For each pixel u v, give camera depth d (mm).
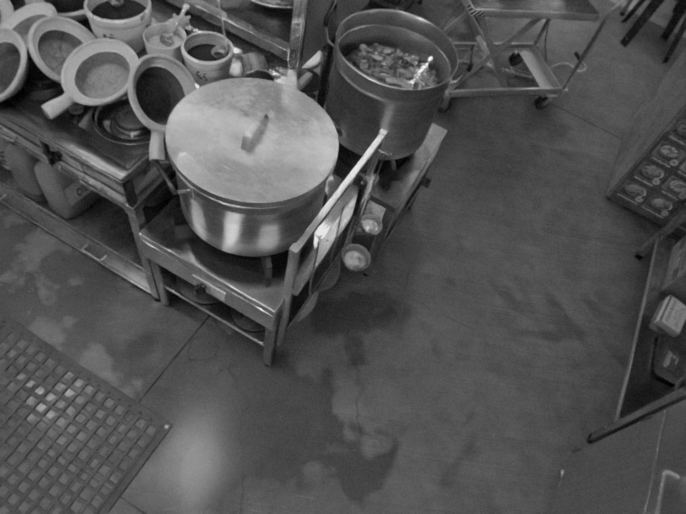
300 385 1971
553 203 2684
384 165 1924
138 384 1882
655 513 1157
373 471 1851
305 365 2015
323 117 1521
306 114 1515
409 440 1928
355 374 2028
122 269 2039
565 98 3169
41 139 1495
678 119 2251
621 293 2446
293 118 1495
